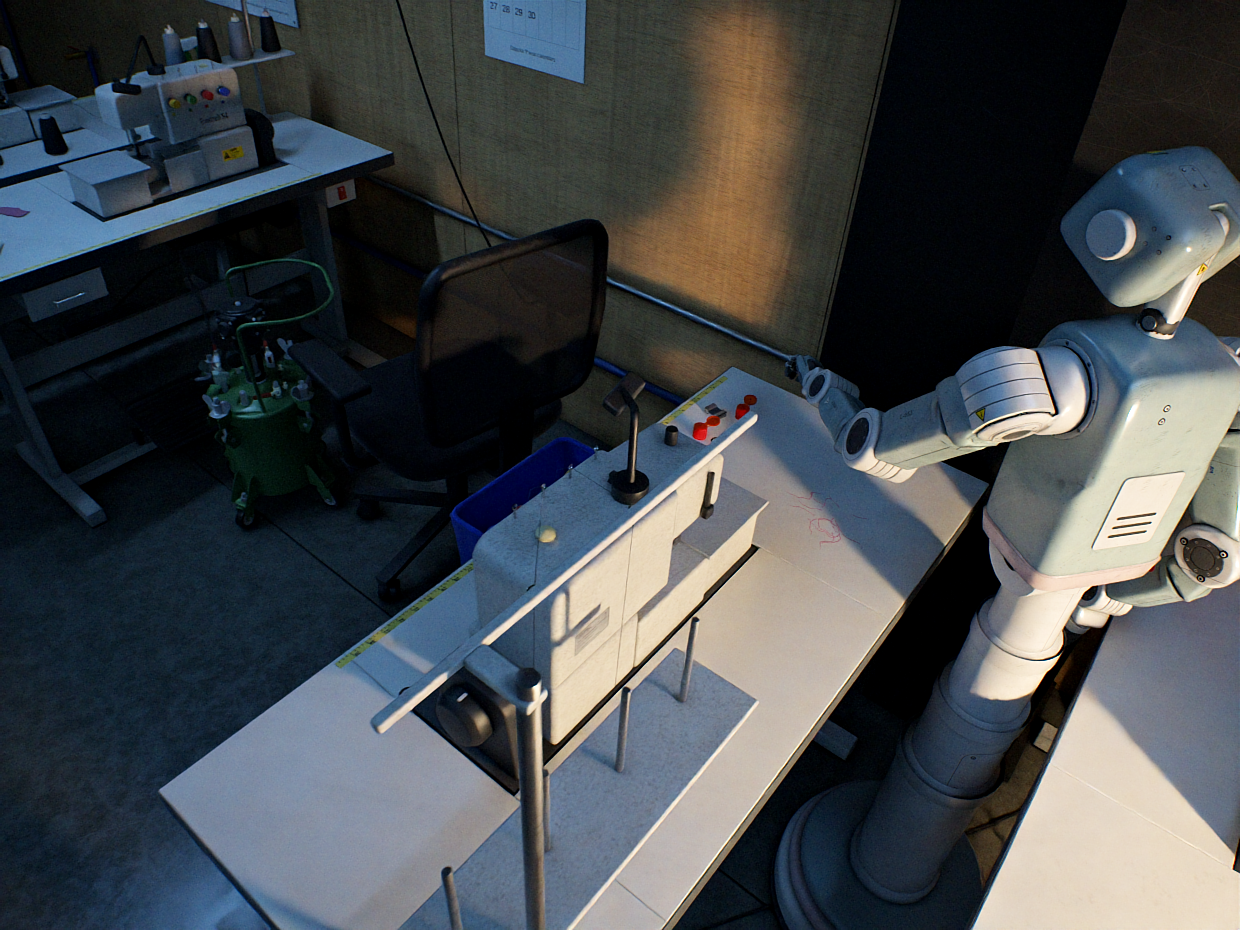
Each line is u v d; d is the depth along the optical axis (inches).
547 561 35.51
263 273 108.35
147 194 84.20
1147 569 39.36
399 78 99.09
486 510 59.93
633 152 83.12
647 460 41.09
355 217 118.24
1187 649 47.39
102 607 82.92
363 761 39.60
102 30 139.26
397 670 43.63
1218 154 39.51
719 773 40.16
